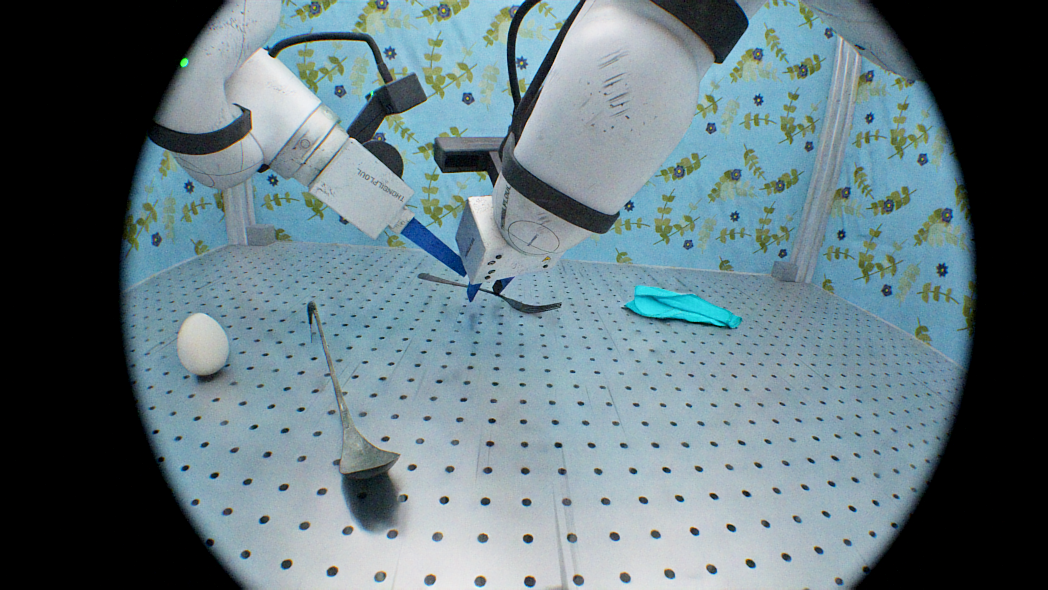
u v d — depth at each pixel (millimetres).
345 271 578
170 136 204
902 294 559
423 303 491
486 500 224
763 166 727
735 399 347
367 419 276
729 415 323
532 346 410
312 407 279
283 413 267
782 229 777
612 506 225
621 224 745
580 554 193
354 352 362
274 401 278
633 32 160
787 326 535
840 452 280
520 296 549
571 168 199
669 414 319
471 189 699
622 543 201
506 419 294
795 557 192
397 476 230
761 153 718
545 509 219
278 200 673
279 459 226
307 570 163
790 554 194
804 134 711
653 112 169
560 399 325
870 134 625
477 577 176
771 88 676
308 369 325
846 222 688
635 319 508
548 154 198
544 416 302
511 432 281
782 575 181
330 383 311
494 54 624
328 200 310
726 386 368
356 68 611
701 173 723
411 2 583
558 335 441
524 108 246
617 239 755
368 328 412
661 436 291
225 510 182
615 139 179
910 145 538
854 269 665
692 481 248
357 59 606
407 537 191
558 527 208
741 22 165
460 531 199
